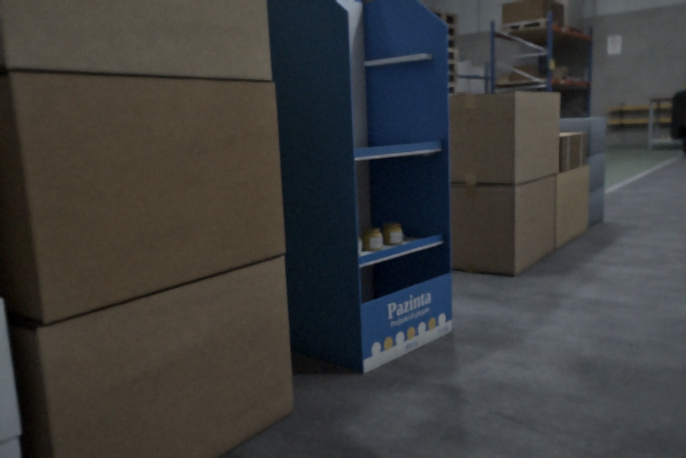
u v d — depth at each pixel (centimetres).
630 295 235.1
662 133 1221.2
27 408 104.2
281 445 136.5
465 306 230.7
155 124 113.7
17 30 92.4
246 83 132.0
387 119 209.3
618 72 1249.0
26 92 94.3
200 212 123.7
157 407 118.3
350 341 174.5
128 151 109.4
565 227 329.1
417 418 145.9
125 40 107.4
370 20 207.8
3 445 97.3
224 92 127.0
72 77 100.2
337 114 164.2
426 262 207.2
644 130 1238.8
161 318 117.6
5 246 101.3
